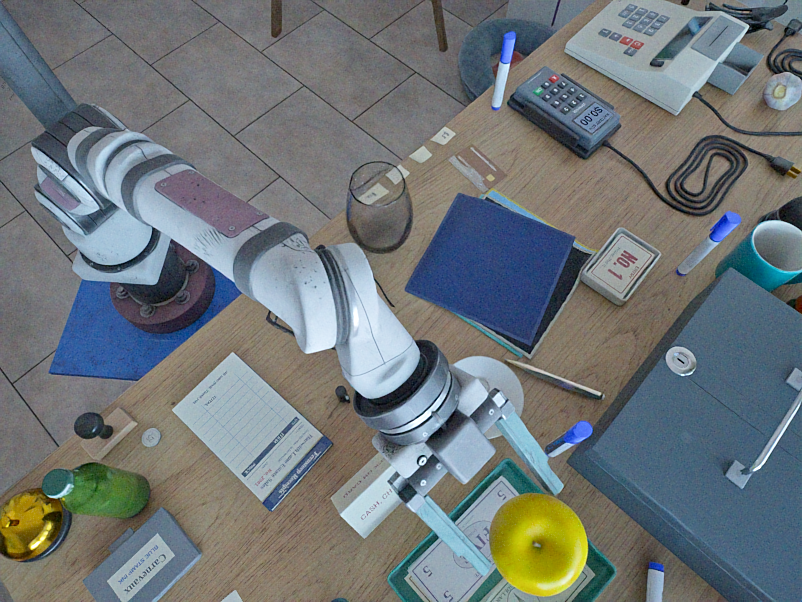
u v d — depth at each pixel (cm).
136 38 205.2
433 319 74.5
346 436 67.8
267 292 31.2
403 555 62.1
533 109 86.2
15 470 138.7
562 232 79.5
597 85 92.6
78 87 194.7
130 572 60.0
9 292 160.1
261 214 34.0
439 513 37.9
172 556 60.6
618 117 84.8
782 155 86.2
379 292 76.2
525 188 83.6
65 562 61.9
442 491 65.1
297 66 198.5
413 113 188.7
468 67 182.3
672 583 60.8
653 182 84.0
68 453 67.1
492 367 69.7
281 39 204.5
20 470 138.7
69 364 90.8
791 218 74.7
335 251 30.8
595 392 68.3
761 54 88.7
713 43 87.6
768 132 87.5
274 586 60.8
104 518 63.9
